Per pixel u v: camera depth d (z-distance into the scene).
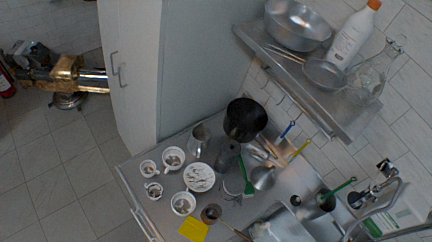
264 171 0.978
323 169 0.954
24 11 1.599
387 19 0.536
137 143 1.378
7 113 1.746
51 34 1.910
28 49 1.522
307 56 0.666
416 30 0.490
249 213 0.924
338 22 0.654
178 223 0.840
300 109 0.870
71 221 1.462
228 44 0.814
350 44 0.567
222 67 0.908
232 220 0.893
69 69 1.638
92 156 1.773
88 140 1.836
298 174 1.062
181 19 0.589
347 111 0.577
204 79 0.892
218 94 1.062
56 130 1.800
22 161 1.576
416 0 0.463
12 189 1.447
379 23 0.558
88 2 1.941
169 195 0.891
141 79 0.835
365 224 0.736
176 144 1.019
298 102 0.920
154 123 0.925
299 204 0.985
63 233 1.401
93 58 2.327
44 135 1.745
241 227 0.885
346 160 0.843
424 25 0.472
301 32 0.710
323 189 0.926
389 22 0.535
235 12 0.700
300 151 1.014
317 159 0.960
